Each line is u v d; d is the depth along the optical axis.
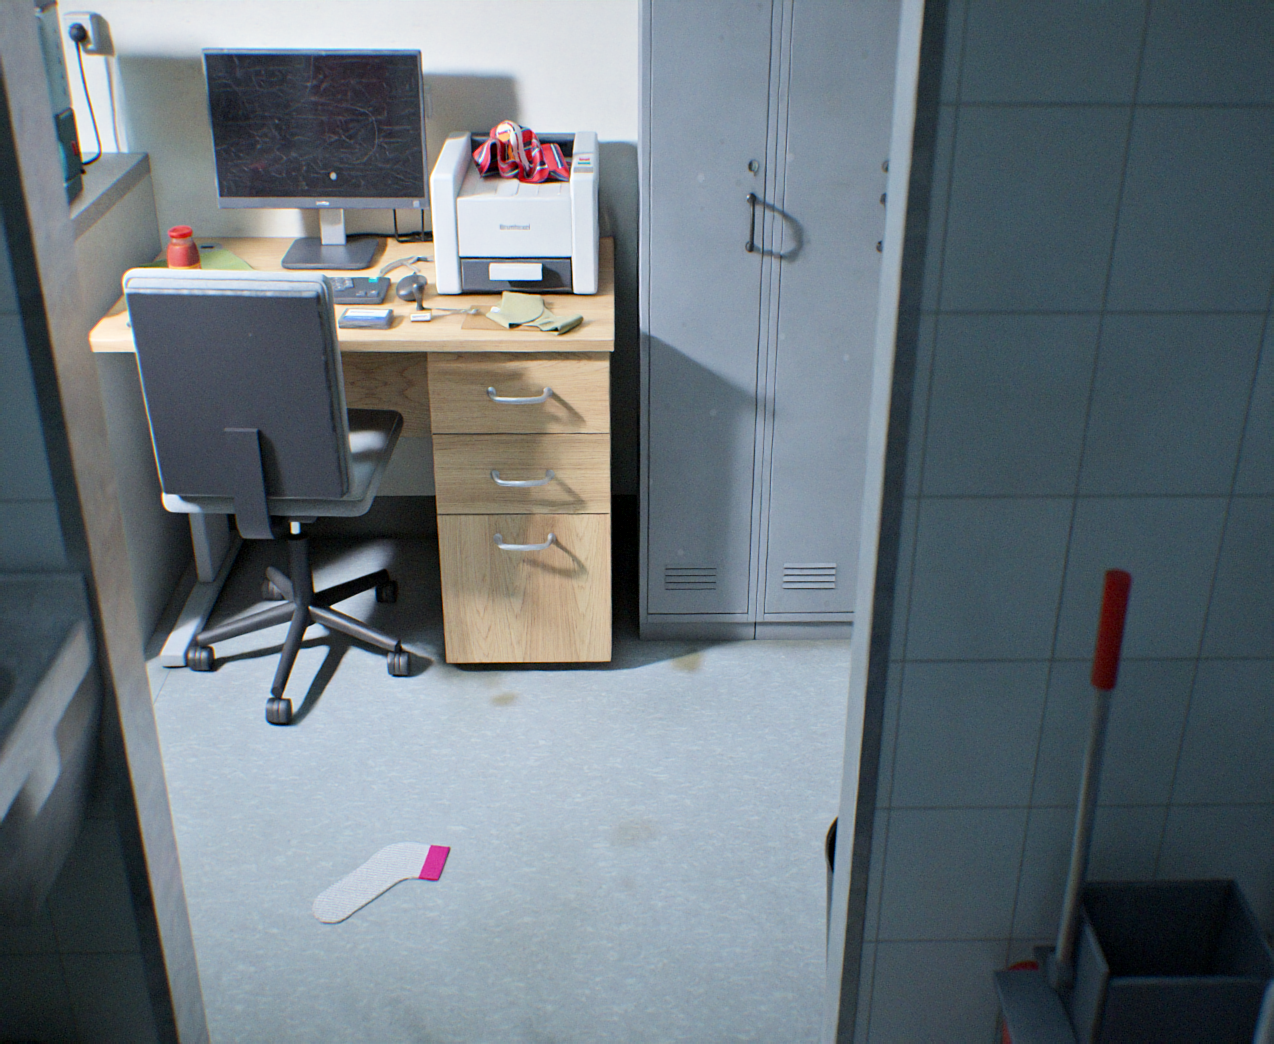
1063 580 1.635
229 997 2.309
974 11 1.364
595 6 3.120
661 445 3.020
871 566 1.641
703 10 2.647
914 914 1.841
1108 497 1.591
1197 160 1.432
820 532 3.121
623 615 3.331
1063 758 1.742
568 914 2.481
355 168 3.064
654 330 2.911
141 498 3.166
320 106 3.015
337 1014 2.281
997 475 1.575
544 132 3.232
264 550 3.577
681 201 2.799
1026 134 1.416
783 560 3.148
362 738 2.910
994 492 1.584
